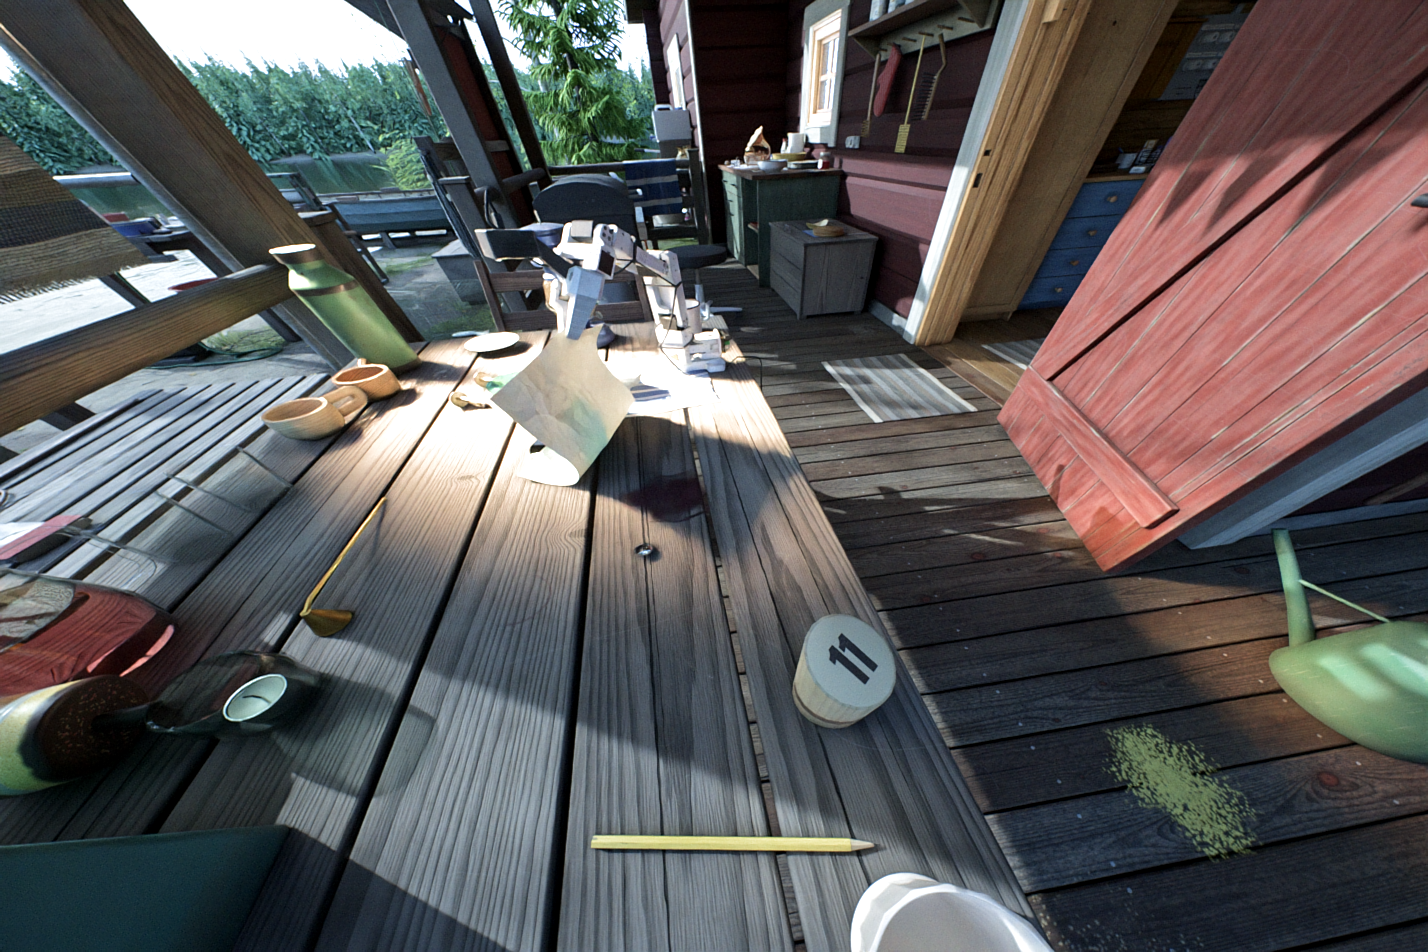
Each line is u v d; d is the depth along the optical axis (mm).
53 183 731
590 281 492
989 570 1219
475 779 310
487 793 303
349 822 294
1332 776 815
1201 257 938
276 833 282
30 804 310
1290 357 770
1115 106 1830
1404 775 812
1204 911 686
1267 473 809
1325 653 879
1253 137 849
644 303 1253
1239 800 793
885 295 2681
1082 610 1109
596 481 598
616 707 345
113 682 333
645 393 760
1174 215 1014
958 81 1755
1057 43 1471
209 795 310
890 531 1352
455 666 378
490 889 264
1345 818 767
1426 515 1308
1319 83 744
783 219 3091
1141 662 998
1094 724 918
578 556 472
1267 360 806
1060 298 2730
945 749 312
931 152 2019
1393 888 697
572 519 518
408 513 540
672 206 4096
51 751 287
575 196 2057
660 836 277
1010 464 1585
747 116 3682
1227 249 888
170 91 722
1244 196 841
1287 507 1077
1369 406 668
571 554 475
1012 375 2127
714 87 3501
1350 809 776
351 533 517
